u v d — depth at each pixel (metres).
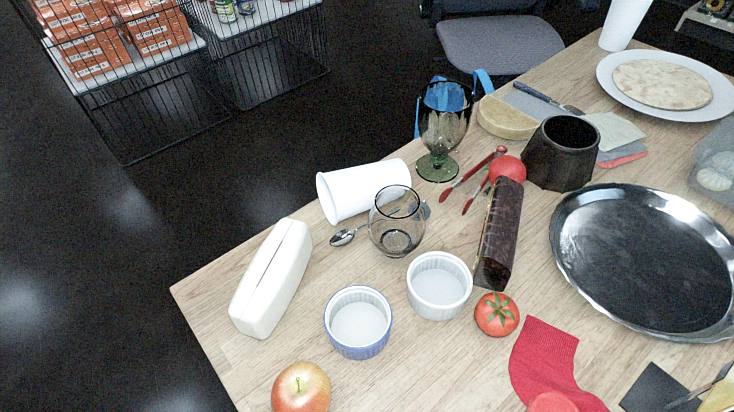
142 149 2.044
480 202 0.710
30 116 2.252
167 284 1.540
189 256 1.619
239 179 1.886
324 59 2.538
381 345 0.532
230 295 0.609
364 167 0.671
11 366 1.357
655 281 0.600
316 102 2.252
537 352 0.538
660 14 2.772
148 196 1.835
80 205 1.813
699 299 0.579
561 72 0.959
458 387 0.515
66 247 1.667
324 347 0.554
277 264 0.562
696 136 0.802
